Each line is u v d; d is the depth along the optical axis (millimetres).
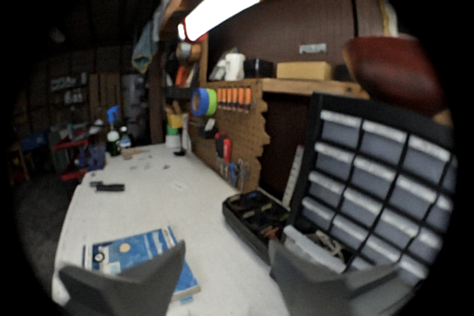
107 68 2801
